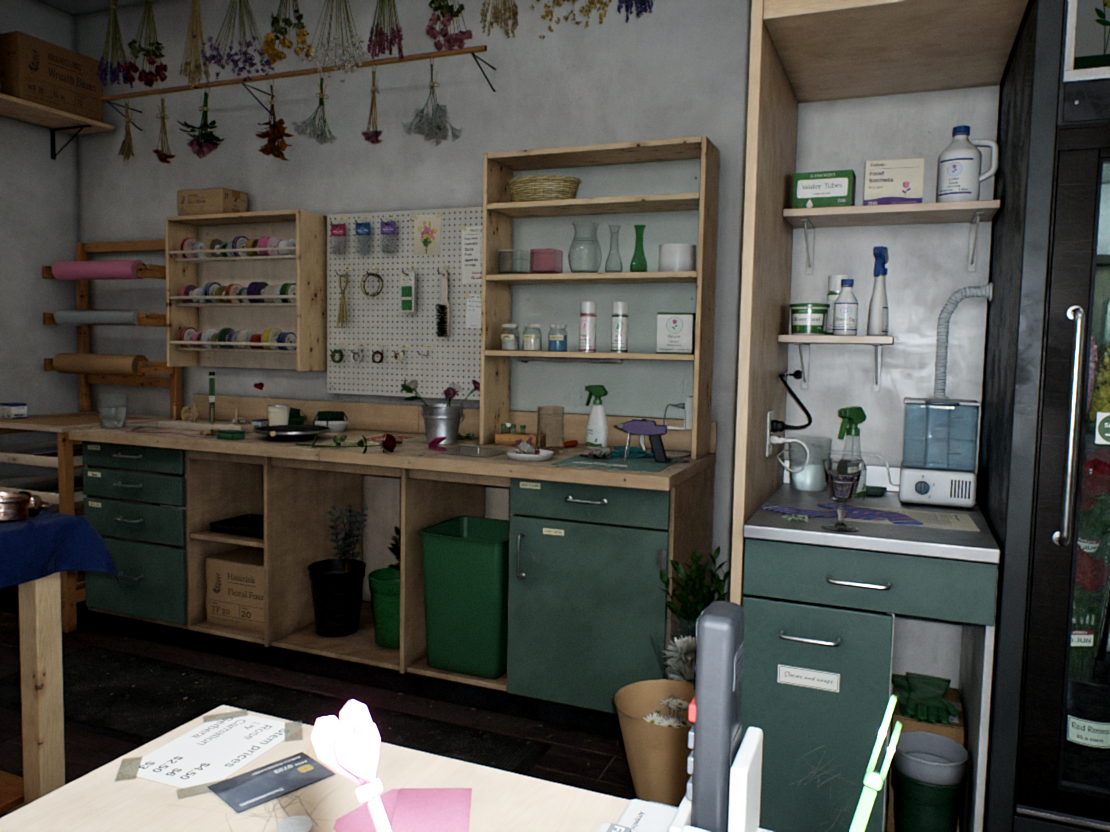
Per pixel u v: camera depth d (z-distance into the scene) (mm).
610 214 3295
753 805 580
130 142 3991
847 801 1839
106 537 3706
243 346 3864
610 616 2718
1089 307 1618
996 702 1710
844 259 2391
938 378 2273
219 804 661
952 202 2066
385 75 3668
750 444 1925
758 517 1959
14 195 4115
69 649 3491
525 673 2850
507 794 684
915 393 2340
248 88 3959
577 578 2755
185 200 3909
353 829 629
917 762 1849
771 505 2117
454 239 3545
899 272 2337
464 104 3529
